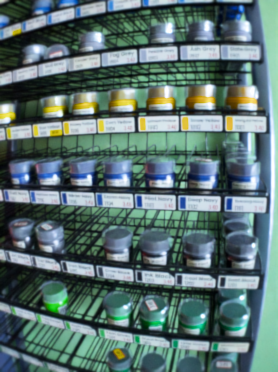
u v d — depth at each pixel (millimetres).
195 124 263
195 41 260
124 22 655
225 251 270
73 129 293
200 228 562
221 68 392
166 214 624
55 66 298
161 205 272
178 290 373
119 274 281
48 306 303
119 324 285
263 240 335
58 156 647
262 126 248
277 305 561
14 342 728
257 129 250
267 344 561
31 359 313
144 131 276
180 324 272
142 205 276
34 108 711
